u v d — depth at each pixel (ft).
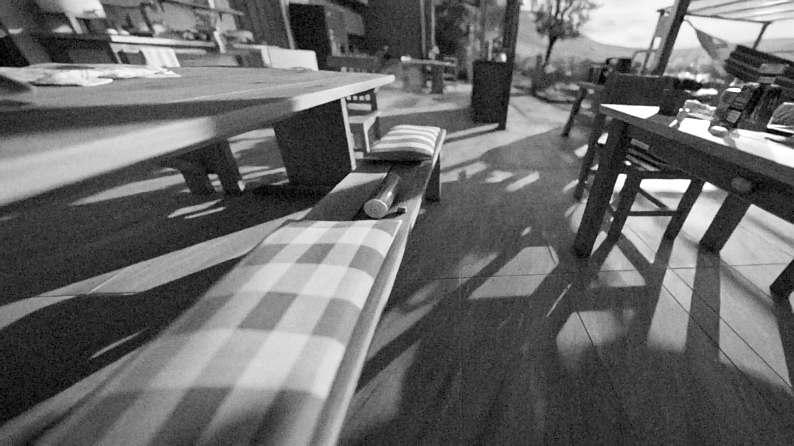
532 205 4.214
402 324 2.206
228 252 2.836
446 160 5.825
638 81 3.669
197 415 0.652
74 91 1.323
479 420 1.650
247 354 0.779
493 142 7.364
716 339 2.266
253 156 5.320
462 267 2.857
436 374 1.875
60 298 2.222
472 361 1.971
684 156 1.733
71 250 2.718
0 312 2.080
